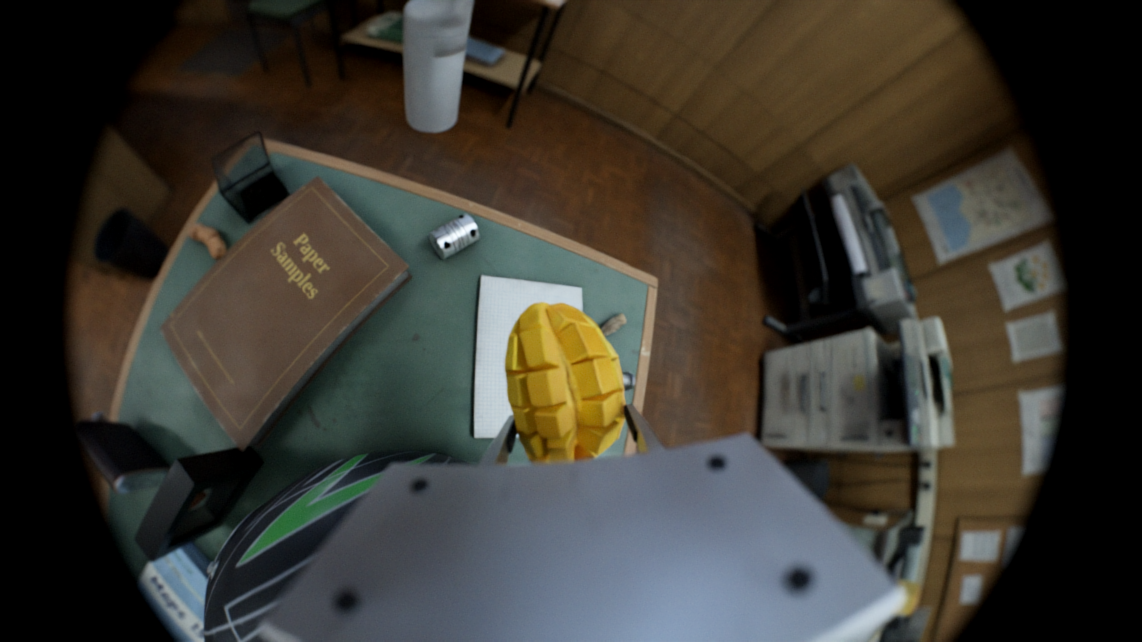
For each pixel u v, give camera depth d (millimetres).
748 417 1552
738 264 1879
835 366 1186
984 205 750
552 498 74
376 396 302
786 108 1279
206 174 750
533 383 152
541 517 67
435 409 325
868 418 943
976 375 757
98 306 397
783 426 1369
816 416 1204
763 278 1977
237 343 221
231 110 831
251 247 247
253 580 68
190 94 705
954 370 891
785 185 1794
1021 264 541
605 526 62
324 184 300
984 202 748
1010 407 528
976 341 789
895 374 1155
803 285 1814
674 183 1837
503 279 390
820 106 1168
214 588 60
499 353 363
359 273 298
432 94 345
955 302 945
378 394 304
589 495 74
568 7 1092
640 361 448
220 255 239
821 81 1037
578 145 1591
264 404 222
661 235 1634
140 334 172
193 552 138
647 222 1618
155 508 89
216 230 250
